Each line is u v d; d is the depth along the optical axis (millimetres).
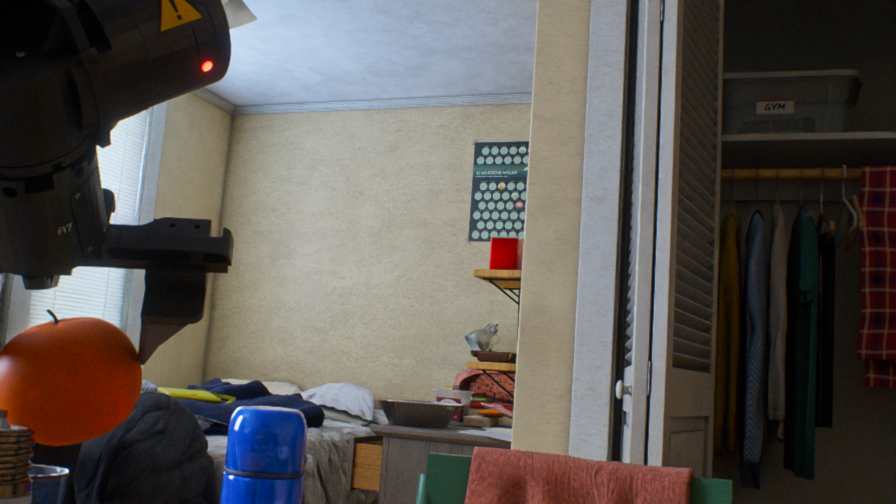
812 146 2361
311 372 5173
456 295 4947
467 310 4911
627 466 1025
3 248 366
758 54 2756
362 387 4759
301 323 5248
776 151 2435
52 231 364
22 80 310
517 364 2059
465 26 4082
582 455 1956
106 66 331
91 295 4498
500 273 2127
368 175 5257
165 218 430
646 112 1677
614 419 1991
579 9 2152
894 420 2461
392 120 5262
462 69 4657
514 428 2036
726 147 2435
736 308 2143
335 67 4765
